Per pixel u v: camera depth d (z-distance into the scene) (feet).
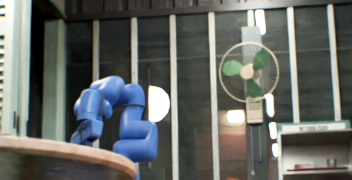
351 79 26.447
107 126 27.051
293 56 18.629
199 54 30.907
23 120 12.961
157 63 27.378
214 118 18.497
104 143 26.921
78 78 27.586
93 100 8.973
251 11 19.015
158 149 26.652
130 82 27.329
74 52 31.334
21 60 13.146
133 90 10.276
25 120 13.176
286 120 26.376
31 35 23.267
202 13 19.198
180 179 26.322
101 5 19.629
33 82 22.870
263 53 17.442
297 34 30.121
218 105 26.770
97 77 19.075
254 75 17.710
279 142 16.582
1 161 4.765
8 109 12.380
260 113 18.101
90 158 4.843
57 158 4.717
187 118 26.789
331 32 18.659
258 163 18.023
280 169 16.445
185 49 31.023
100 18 19.393
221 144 26.323
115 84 9.835
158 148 26.660
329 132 16.583
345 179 17.538
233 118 26.271
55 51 18.901
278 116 26.439
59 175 5.413
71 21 19.489
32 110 22.675
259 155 18.064
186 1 19.306
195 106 26.856
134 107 10.246
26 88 13.316
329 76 26.559
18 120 12.863
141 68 27.403
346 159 17.756
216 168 18.212
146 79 27.287
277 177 25.846
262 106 18.326
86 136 8.649
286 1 18.937
